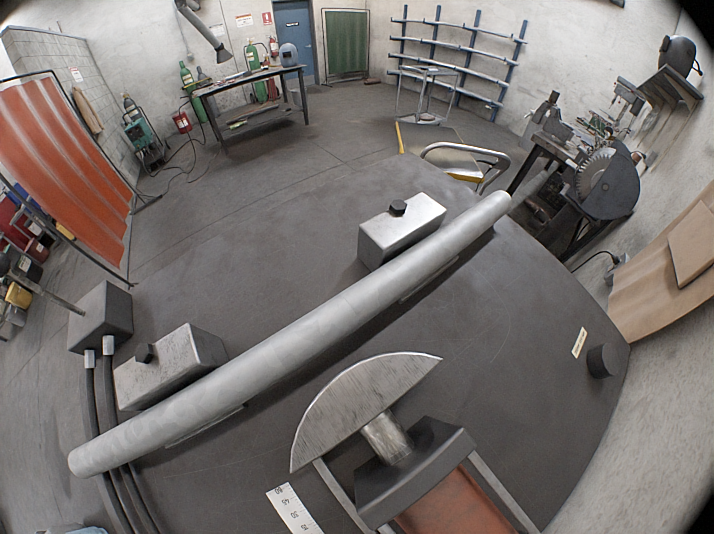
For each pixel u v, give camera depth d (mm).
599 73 1013
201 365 197
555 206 1299
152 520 130
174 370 186
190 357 194
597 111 1378
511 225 376
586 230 1065
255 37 2848
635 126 857
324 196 439
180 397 182
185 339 205
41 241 2093
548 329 257
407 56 3204
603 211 376
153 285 340
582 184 414
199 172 2305
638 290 253
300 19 2987
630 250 415
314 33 3291
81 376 239
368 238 277
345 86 4193
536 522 113
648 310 191
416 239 297
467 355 254
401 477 126
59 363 1031
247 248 372
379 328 283
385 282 243
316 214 410
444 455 127
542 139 769
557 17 926
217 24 2284
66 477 520
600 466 123
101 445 137
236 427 221
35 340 1120
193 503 161
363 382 183
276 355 205
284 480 188
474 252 343
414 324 283
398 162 504
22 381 838
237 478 186
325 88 4149
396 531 148
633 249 397
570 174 452
